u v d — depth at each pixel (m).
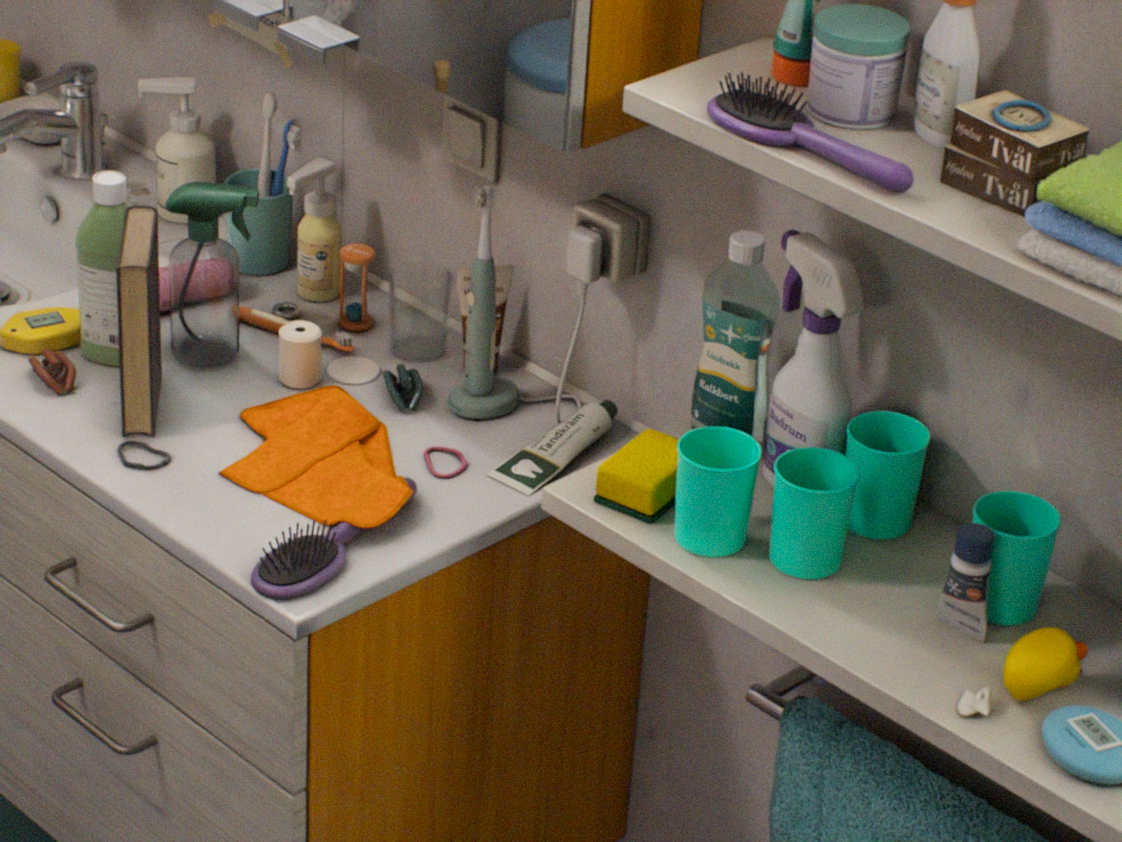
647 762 2.888
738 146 2.191
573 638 2.716
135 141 3.203
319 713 2.460
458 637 2.569
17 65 3.248
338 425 2.637
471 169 2.742
